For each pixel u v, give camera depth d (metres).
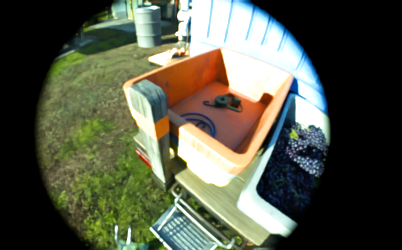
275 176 0.397
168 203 0.925
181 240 0.571
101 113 1.483
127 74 2.118
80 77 2.050
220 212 0.403
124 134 1.311
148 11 2.447
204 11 0.678
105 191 0.951
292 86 0.620
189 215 0.478
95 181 0.992
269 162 0.438
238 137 0.494
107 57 2.634
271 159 0.461
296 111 0.560
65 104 1.595
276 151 0.482
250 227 0.372
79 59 2.638
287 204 0.356
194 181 0.466
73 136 1.252
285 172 0.417
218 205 0.417
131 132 1.336
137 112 0.241
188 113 0.559
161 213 0.874
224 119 0.554
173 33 4.097
